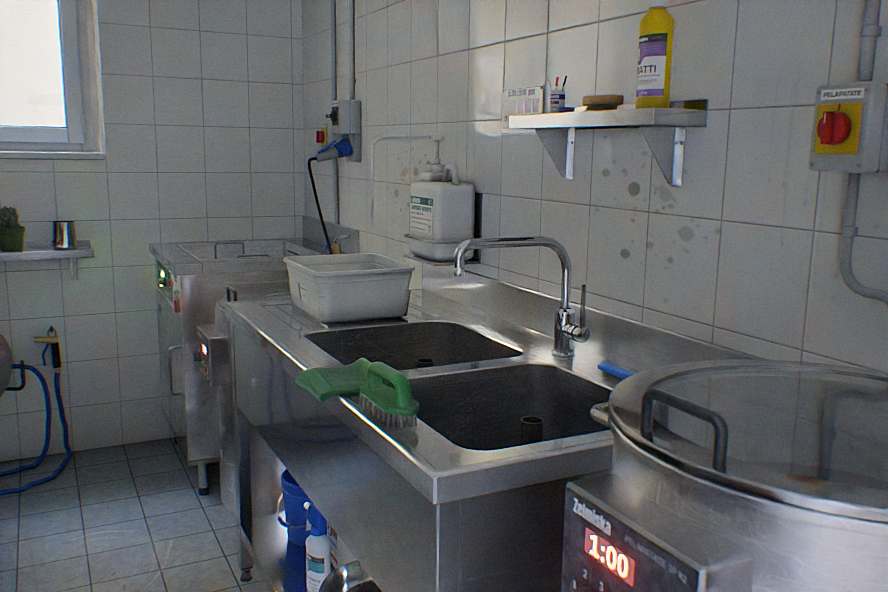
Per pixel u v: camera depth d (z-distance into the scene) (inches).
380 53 112.49
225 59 138.36
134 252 136.83
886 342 47.59
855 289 47.83
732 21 56.30
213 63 137.58
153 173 136.12
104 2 128.57
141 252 137.34
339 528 61.68
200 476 120.68
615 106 64.14
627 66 66.43
